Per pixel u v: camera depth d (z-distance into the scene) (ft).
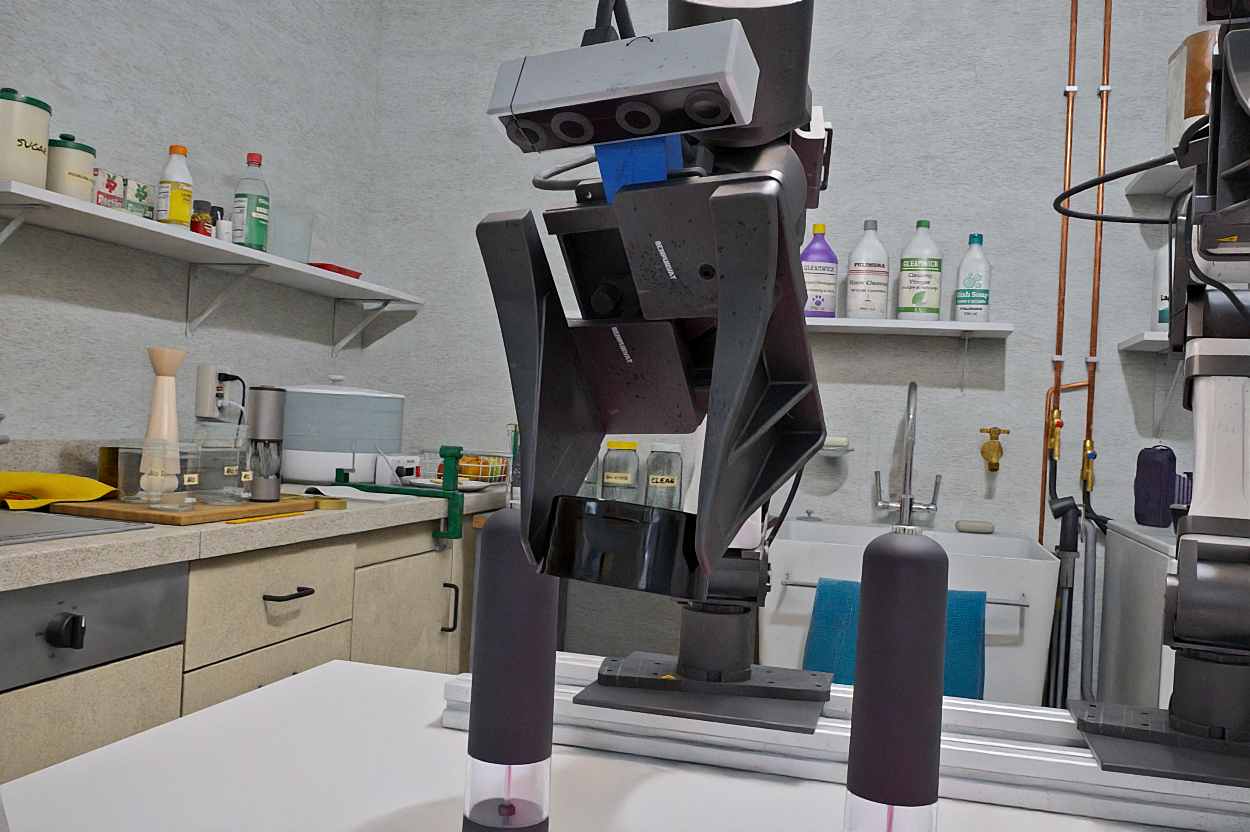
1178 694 2.697
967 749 2.610
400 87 10.071
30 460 6.265
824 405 8.972
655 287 1.244
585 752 2.845
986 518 8.612
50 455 6.414
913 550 1.877
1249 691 2.602
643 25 9.454
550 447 1.240
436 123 9.965
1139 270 8.344
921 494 8.750
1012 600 6.534
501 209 9.775
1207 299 2.989
